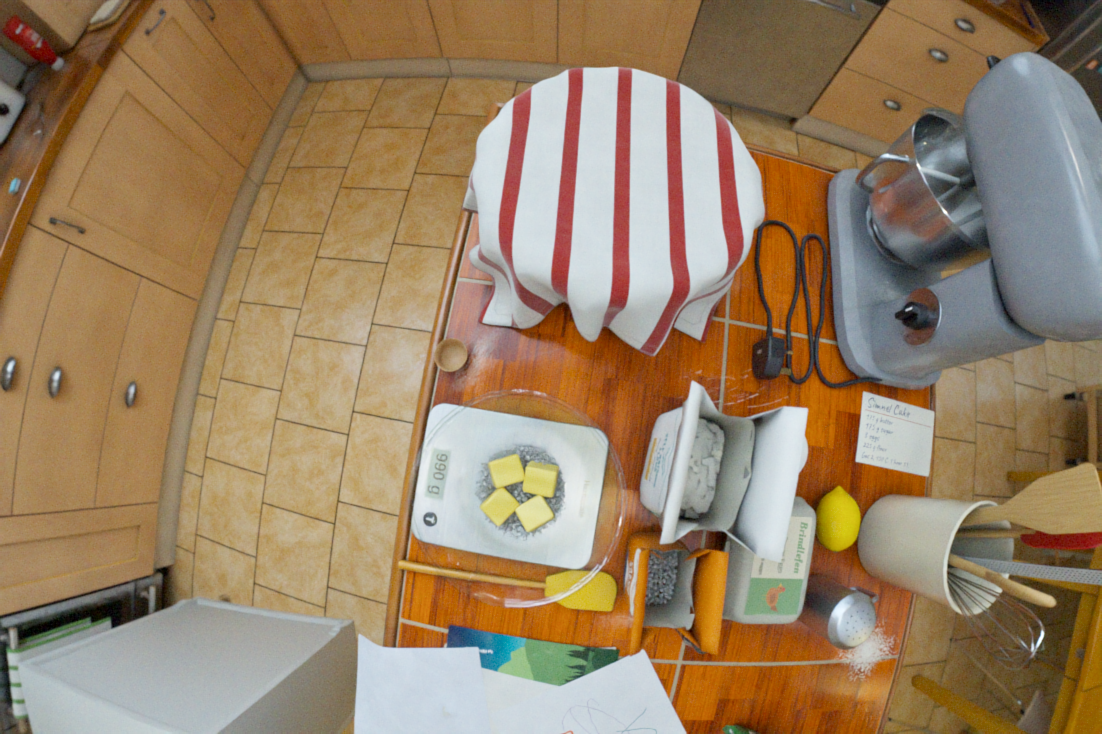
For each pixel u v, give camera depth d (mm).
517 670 454
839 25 1010
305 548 1334
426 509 472
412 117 1616
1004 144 260
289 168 1590
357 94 1651
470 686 449
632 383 512
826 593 411
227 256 1479
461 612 468
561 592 464
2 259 576
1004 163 263
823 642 451
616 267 388
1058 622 1189
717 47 1258
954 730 1139
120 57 737
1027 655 1174
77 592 832
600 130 425
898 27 920
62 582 784
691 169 414
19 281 640
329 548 1334
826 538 438
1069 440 1342
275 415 1413
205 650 934
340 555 1331
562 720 439
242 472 1378
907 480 484
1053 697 1113
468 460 481
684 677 450
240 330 1470
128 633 906
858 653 445
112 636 855
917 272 497
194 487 1368
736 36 1189
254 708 717
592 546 464
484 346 521
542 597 471
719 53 1282
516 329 524
